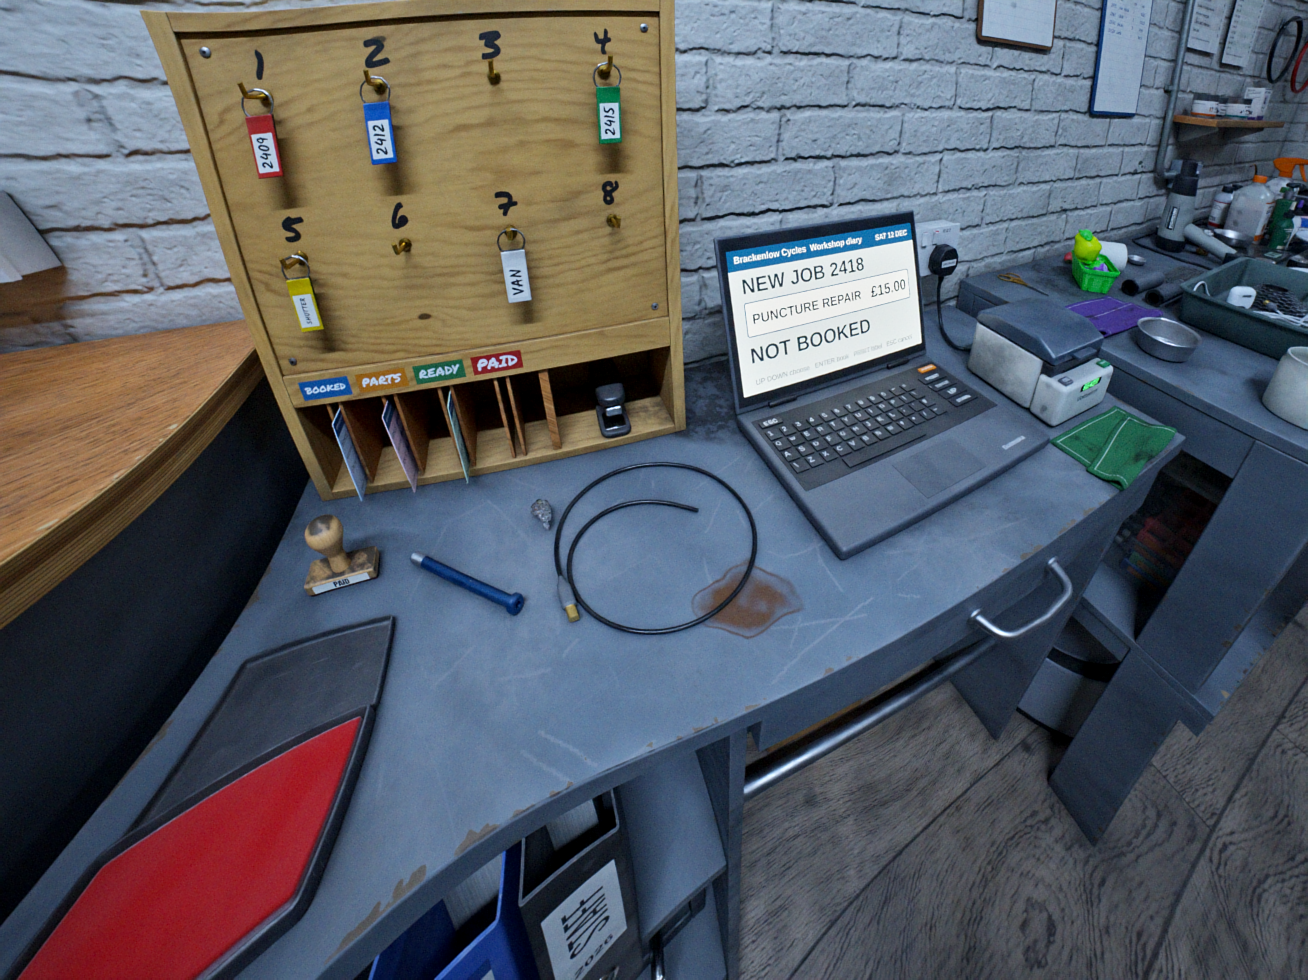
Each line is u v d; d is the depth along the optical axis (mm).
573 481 522
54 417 321
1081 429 573
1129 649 636
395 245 386
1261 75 1330
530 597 382
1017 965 645
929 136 804
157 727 308
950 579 398
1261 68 1315
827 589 398
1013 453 524
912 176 815
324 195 383
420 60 384
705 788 542
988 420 584
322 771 249
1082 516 447
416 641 330
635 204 501
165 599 314
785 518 479
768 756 843
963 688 927
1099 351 617
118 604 289
